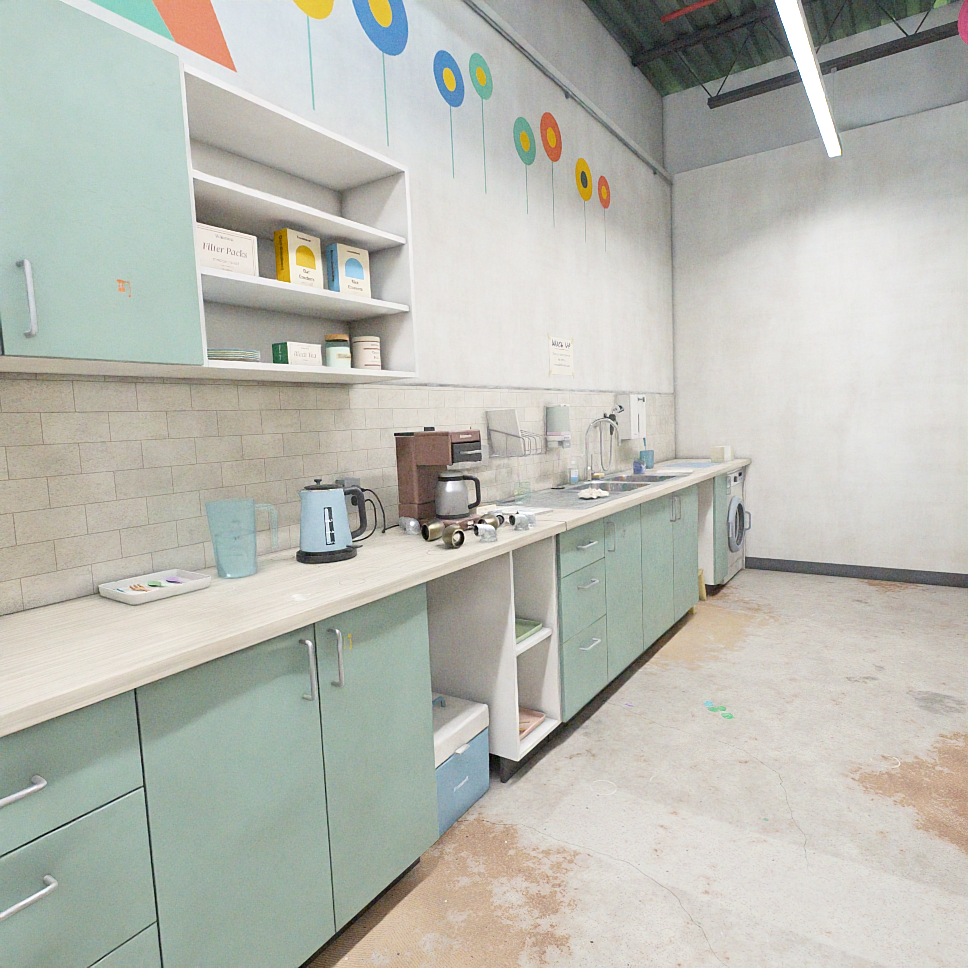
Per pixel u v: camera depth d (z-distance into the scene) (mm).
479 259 2986
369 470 2395
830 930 1584
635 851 1900
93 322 1284
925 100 4357
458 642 2337
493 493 3106
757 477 5124
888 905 1655
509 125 3184
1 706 946
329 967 1537
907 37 3799
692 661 3332
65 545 1540
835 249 4663
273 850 1359
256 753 1319
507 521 2413
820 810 2057
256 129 1751
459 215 2851
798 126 4793
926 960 1487
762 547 5157
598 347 4122
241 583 1648
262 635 1290
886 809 2047
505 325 3185
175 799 1175
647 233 4831
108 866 1078
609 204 4229
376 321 2217
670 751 2454
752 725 2629
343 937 1626
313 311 2061
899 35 4400
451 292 2811
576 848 1925
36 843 988
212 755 1236
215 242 1615
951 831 1930
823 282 4727
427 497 2364
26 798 976
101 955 1071
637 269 4672
